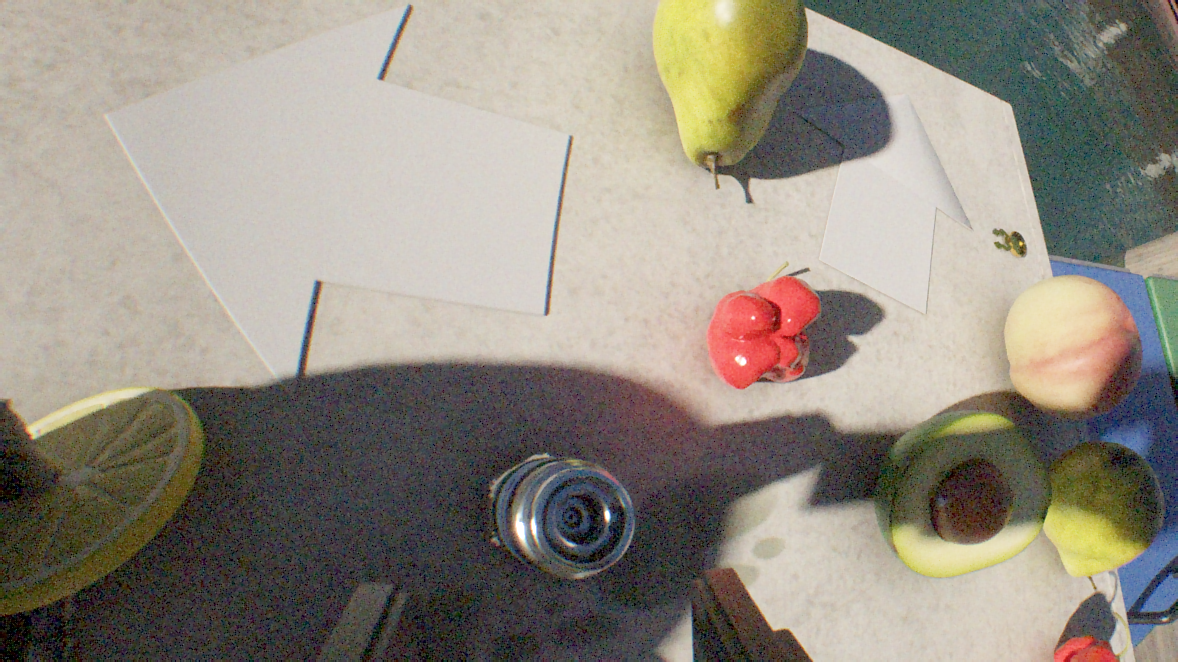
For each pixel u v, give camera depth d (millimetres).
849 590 208
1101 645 257
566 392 159
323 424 101
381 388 116
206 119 93
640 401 177
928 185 344
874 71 345
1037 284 334
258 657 70
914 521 208
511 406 144
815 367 239
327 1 126
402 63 144
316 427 100
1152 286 905
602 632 136
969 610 248
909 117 353
